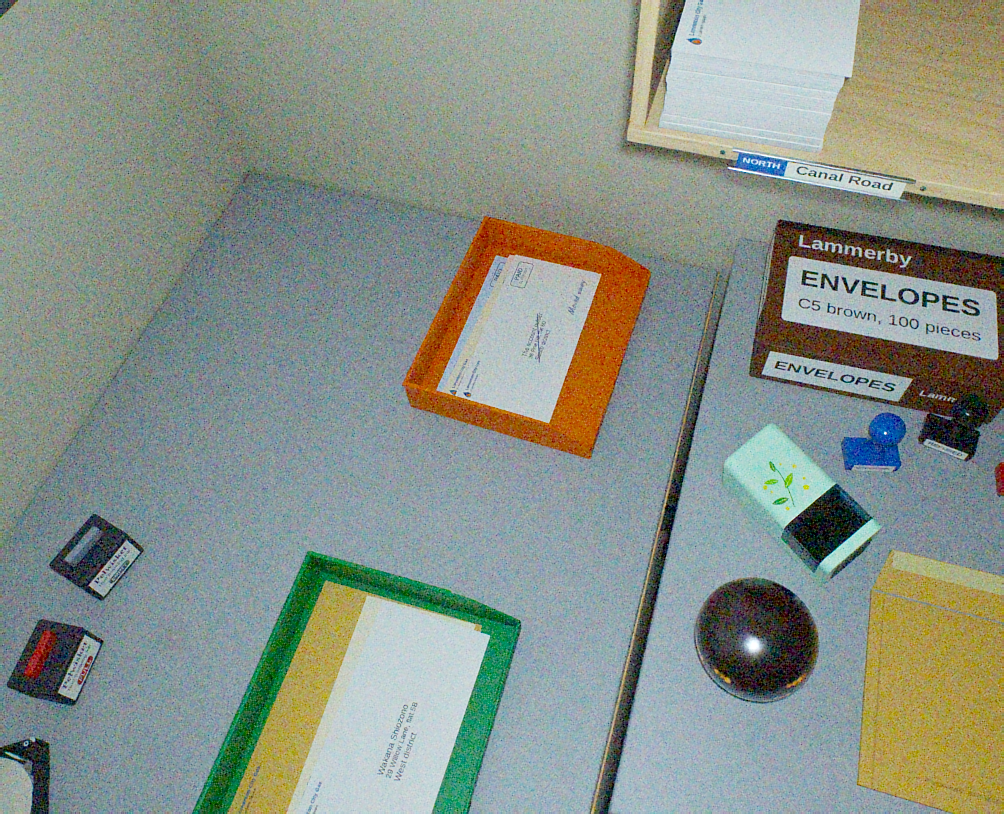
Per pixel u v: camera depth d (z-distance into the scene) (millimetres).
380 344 973
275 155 1097
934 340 800
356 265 1039
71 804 725
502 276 1008
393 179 1065
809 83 518
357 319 994
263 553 841
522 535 840
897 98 583
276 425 920
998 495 776
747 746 672
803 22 531
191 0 924
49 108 789
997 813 636
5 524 859
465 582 816
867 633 715
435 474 880
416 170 1038
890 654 701
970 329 805
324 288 1021
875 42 616
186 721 758
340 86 961
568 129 909
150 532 858
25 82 756
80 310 891
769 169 569
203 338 988
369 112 981
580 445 861
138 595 823
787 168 564
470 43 856
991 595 724
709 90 543
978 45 609
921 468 795
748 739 674
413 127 979
